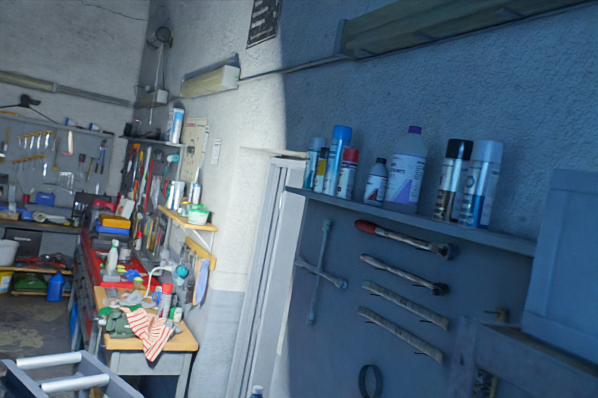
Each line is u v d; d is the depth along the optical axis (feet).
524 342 2.402
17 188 23.727
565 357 2.292
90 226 19.198
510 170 4.292
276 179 10.622
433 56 5.381
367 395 5.391
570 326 2.308
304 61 8.249
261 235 10.666
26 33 23.406
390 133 5.841
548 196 2.472
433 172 5.102
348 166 6.008
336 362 6.017
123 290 13.744
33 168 23.862
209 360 10.738
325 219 6.568
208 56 13.836
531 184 4.099
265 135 9.288
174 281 12.801
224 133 11.592
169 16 19.821
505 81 4.488
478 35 4.864
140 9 24.892
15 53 23.336
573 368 2.133
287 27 9.121
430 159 5.170
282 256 10.723
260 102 9.767
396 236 5.197
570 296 2.324
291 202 10.678
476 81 4.783
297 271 7.224
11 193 23.437
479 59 4.799
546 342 2.386
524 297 3.916
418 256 5.003
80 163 24.495
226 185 10.905
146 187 18.653
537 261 2.473
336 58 7.124
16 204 23.005
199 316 11.195
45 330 19.034
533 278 2.479
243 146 10.304
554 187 2.453
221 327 10.759
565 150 3.894
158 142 15.532
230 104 11.481
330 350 6.167
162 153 16.964
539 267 2.460
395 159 5.028
